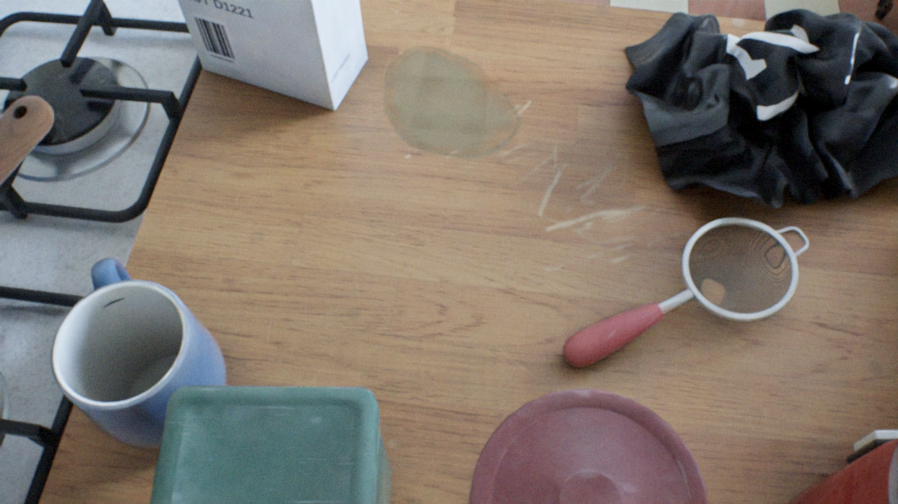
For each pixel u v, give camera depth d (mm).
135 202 588
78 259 580
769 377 486
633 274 523
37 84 636
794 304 513
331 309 507
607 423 332
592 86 609
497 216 545
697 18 627
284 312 505
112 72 672
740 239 521
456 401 476
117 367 456
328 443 336
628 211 549
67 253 583
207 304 507
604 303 512
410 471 454
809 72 528
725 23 648
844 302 514
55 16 691
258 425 340
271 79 588
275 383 480
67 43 639
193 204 547
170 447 333
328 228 539
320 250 529
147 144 637
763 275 524
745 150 552
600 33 639
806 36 542
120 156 630
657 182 562
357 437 337
